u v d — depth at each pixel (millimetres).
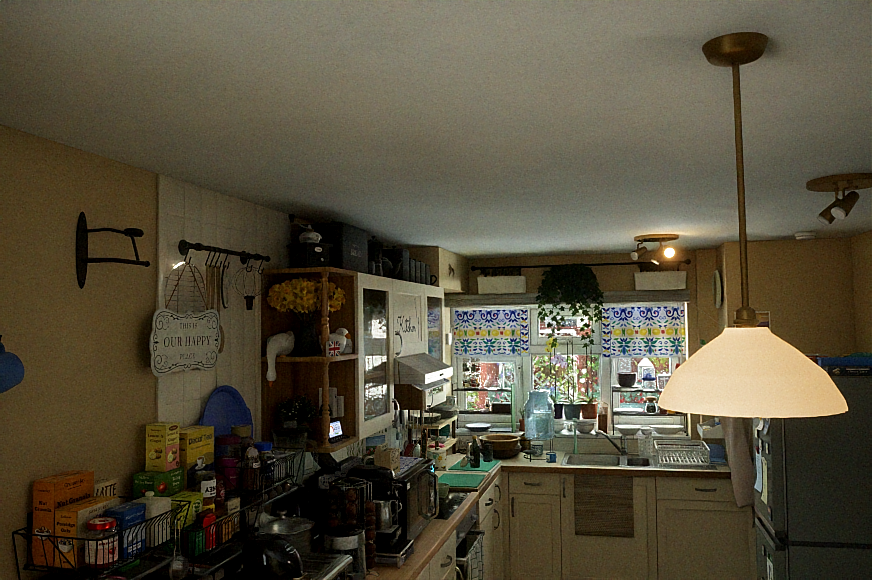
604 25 1205
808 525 3358
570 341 5601
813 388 1138
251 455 2439
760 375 1144
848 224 3844
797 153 2162
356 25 1192
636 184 2631
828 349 4462
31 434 1792
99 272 2049
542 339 5648
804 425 3384
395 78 1455
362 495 2903
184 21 1163
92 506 1772
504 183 2579
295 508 2727
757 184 2659
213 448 2380
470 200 2930
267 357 2879
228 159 2141
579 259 5399
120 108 1621
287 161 2180
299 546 2506
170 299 2260
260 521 2373
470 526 3927
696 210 3280
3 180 1730
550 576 4750
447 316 5741
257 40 1248
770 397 1124
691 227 3888
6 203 1737
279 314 3094
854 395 3339
